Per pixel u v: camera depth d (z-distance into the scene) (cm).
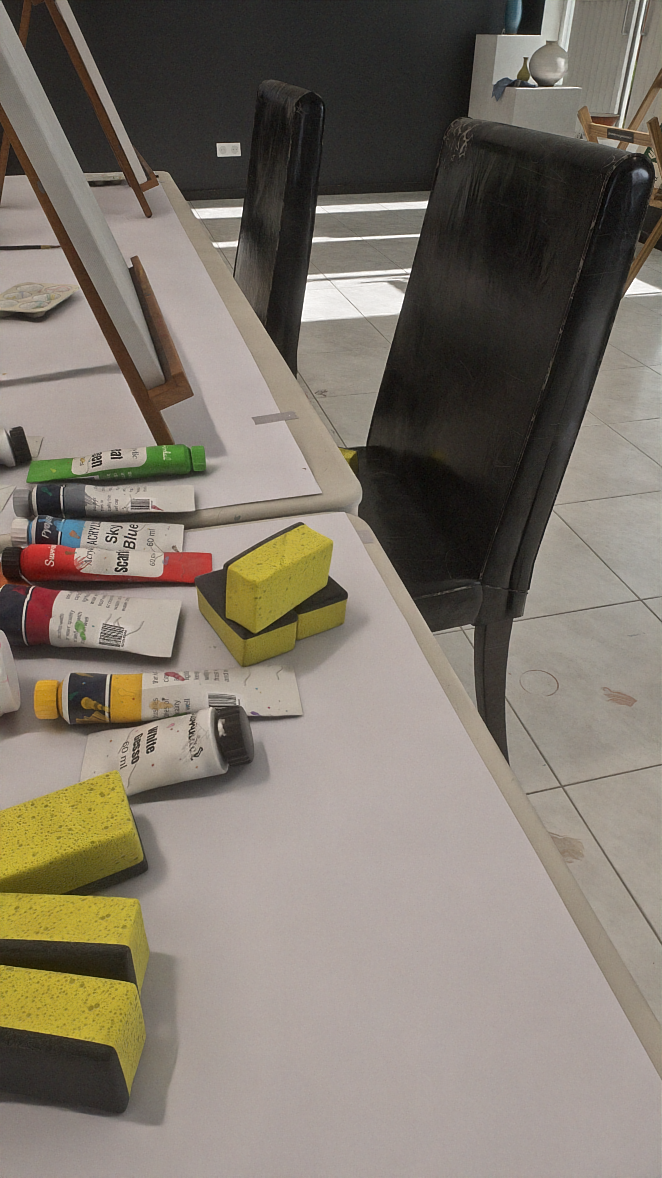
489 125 99.3
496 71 532.4
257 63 529.1
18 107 53.4
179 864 37.3
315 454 72.1
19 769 41.9
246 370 88.9
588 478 225.0
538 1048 30.7
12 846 33.9
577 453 238.0
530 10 545.2
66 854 33.7
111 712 43.2
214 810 39.8
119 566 54.7
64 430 75.8
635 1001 32.3
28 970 29.2
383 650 50.0
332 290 380.3
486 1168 27.4
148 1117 28.7
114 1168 27.4
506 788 41.2
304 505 65.0
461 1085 29.6
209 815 39.6
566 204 84.2
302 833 38.6
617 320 344.8
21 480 67.5
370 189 593.6
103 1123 28.5
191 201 564.1
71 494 60.6
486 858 37.4
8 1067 27.9
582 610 174.7
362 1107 29.0
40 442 73.3
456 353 105.6
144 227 149.9
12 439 67.7
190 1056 30.4
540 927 34.7
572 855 123.0
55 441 73.8
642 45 444.6
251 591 44.6
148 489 63.4
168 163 550.1
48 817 35.1
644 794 132.9
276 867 37.1
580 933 34.6
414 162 591.7
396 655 49.6
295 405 81.2
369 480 122.3
